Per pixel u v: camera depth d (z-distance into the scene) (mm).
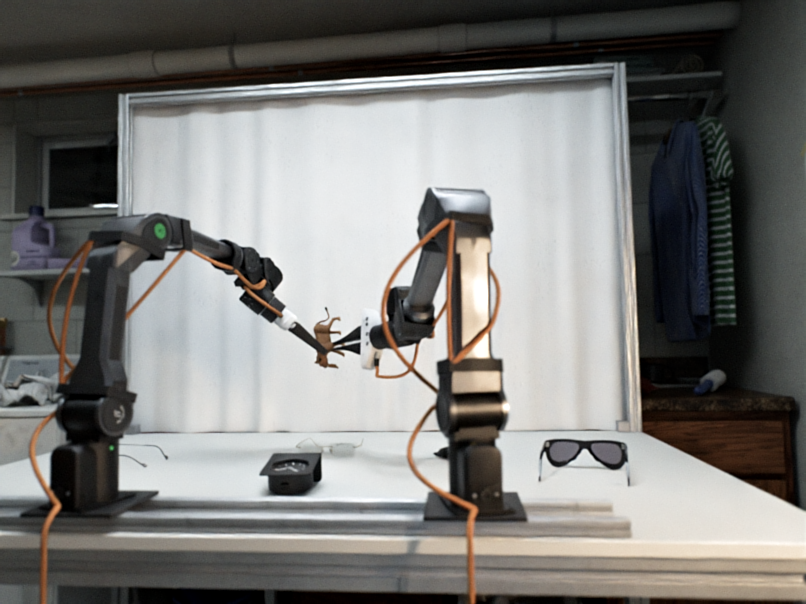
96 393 836
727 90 2128
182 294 1745
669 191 2188
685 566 720
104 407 828
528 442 1431
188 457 1324
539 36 2086
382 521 760
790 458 1720
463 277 793
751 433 1717
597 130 1656
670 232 2138
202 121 1767
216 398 1725
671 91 2112
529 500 833
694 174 1867
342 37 2156
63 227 2691
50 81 2312
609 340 1609
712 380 1902
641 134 2423
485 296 800
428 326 1031
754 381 1986
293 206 1731
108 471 842
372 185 1711
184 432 1711
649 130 2420
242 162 1754
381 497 865
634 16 2036
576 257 1641
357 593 1818
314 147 1726
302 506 863
